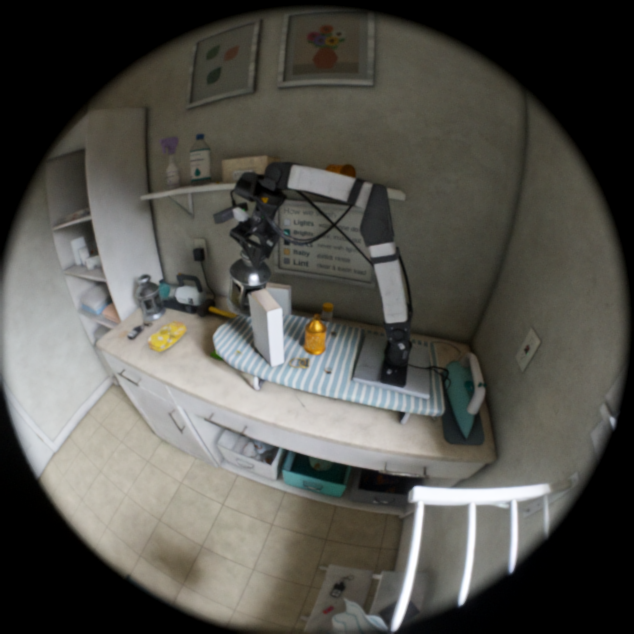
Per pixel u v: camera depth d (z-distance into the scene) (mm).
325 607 501
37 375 896
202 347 871
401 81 497
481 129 506
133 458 1187
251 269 663
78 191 945
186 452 1222
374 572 775
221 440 1142
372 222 462
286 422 641
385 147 660
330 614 467
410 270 881
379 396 590
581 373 283
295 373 647
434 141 595
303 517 1068
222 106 674
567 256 360
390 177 716
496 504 255
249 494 1159
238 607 554
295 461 1269
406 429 625
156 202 996
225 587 651
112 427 1333
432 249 811
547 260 452
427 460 578
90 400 1412
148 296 931
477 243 738
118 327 932
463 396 629
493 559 278
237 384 741
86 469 979
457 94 459
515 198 592
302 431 623
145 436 1351
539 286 493
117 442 1246
